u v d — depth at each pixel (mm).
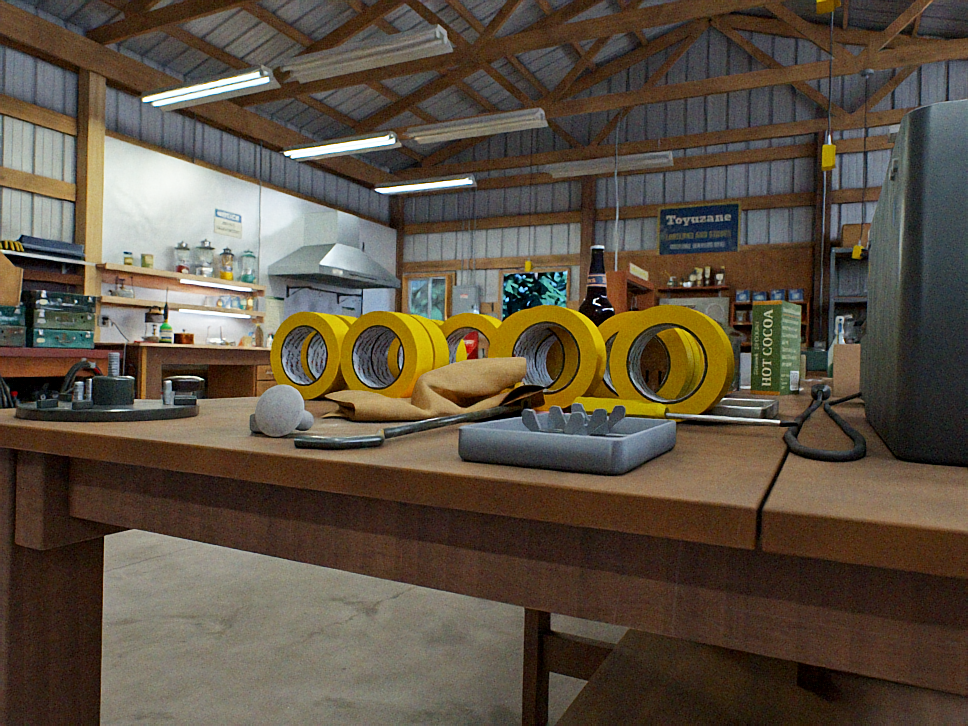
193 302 6500
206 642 2188
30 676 601
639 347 734
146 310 6055
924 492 336
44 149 5387
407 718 1756
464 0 6540
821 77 5844
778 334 1482
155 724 1698
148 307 6058
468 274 9190
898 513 285
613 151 8177
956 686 302
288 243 7618
